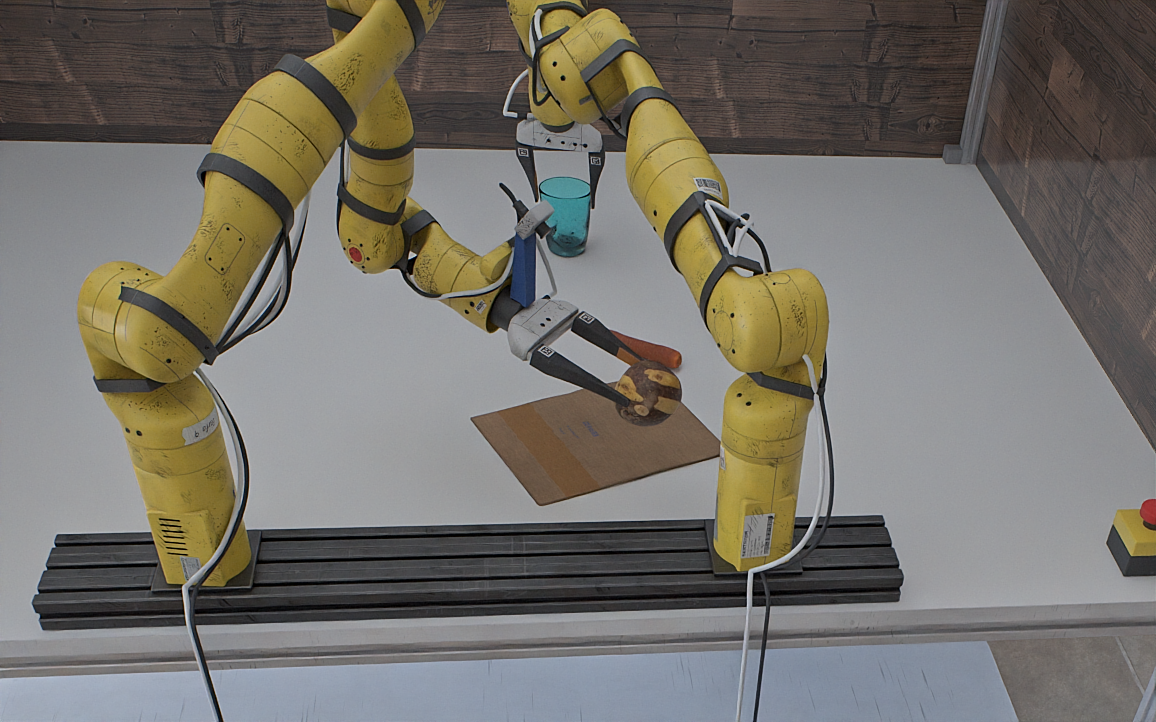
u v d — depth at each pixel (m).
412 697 2.281
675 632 1.509
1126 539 1.593
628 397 1.509
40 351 1.784
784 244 2.178
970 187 2.397
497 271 1.477
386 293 1.965
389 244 1.509
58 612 1.385
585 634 1.492
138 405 1.265
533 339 1.498
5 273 1.924
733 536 1.468
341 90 1.240
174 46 2.169
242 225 1.215
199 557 1.375
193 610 1.366
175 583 1.400
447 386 1.797
